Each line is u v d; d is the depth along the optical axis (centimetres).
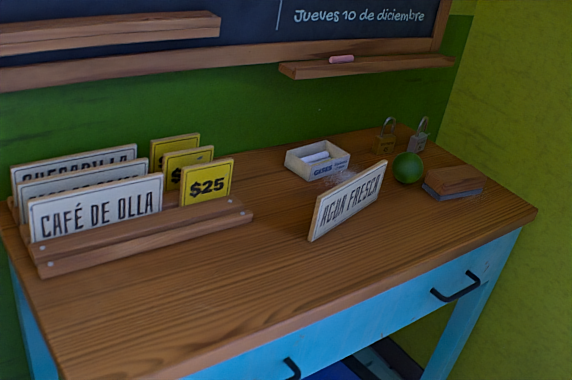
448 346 117.2
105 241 69.5
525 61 111.6
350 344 80.6
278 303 67.2
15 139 72.2
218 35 75.8
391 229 85.0
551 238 115.2
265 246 76.5
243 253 74.4
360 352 140.5
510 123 118.1
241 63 84.6
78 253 67.8
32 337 85.5
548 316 119.2
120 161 79.2
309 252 76.9
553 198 113.0
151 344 58.4
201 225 75.5
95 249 69.1
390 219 87.4
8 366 92.0
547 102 109.5
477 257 93.4
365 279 73.7
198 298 65.7
